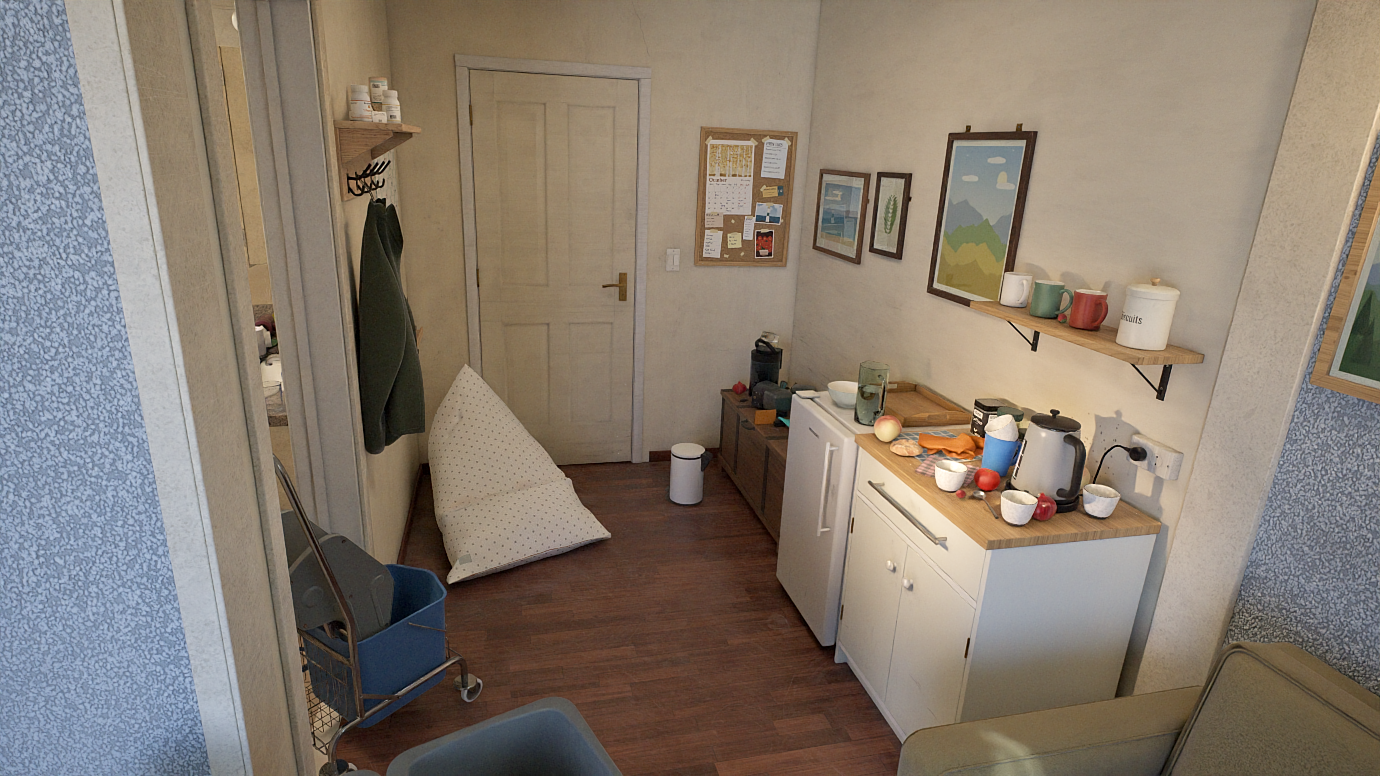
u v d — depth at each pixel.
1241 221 1.675
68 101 0.931
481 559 3.038
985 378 2.580
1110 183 2.027
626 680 2.524
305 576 1.873
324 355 2.150
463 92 3.488
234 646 1.196
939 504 1.950
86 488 1.072
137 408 1.056
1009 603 1.845
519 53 3.506
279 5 1.871
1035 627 1.891
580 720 1.132
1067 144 2.174
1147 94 1.903
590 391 4.101
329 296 2.105
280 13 1.877
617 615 2.873
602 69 3.599
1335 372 1.490
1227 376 1.696
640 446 4.250
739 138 3.858
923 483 2.057
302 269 2.068
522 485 3.326
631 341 4.065
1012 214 2.405
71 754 1.186
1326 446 1.517
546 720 1.157
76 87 0.928
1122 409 2.014
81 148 0.948
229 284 1.248
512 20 3.457
